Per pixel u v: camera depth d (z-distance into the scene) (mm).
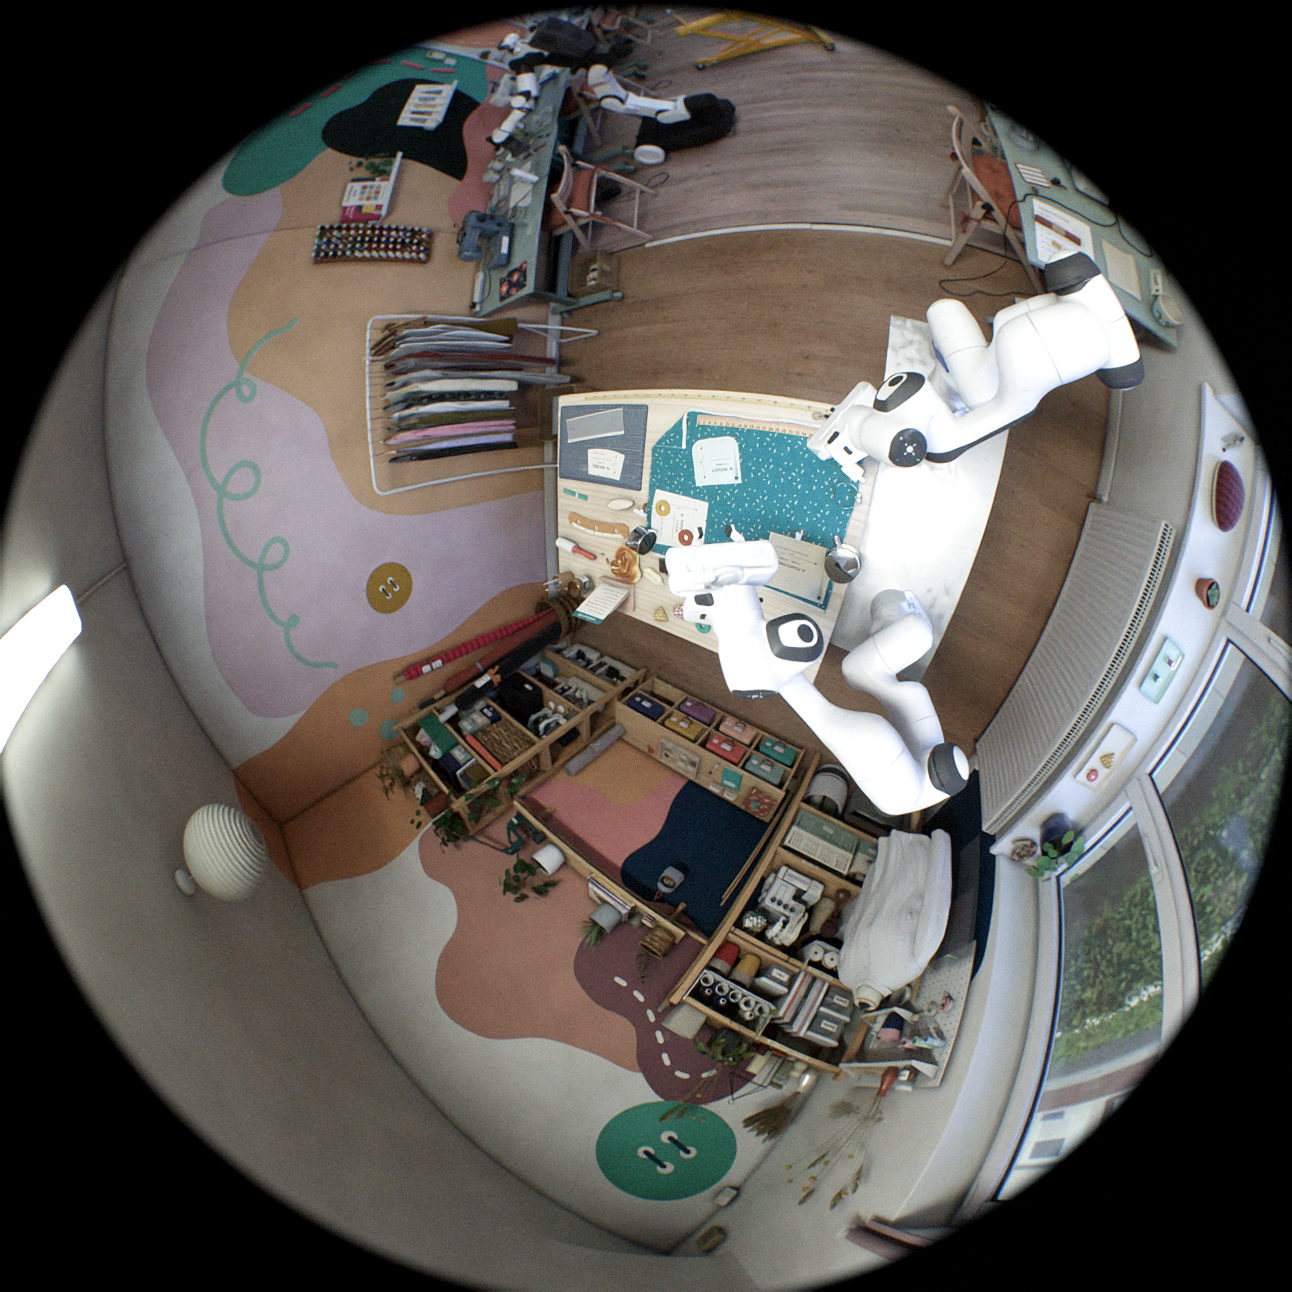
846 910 1467
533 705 2674
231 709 1226
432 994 1114
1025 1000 362
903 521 856
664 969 1412
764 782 2060
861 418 465
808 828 1798
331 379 1089
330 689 1811
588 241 1366
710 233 1118
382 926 1339
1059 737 714
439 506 2023
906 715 642
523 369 1897
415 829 1909
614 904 1543
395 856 1721
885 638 721
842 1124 437
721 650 575
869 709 1924
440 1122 504
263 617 1309
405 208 683
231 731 1240
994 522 1108
